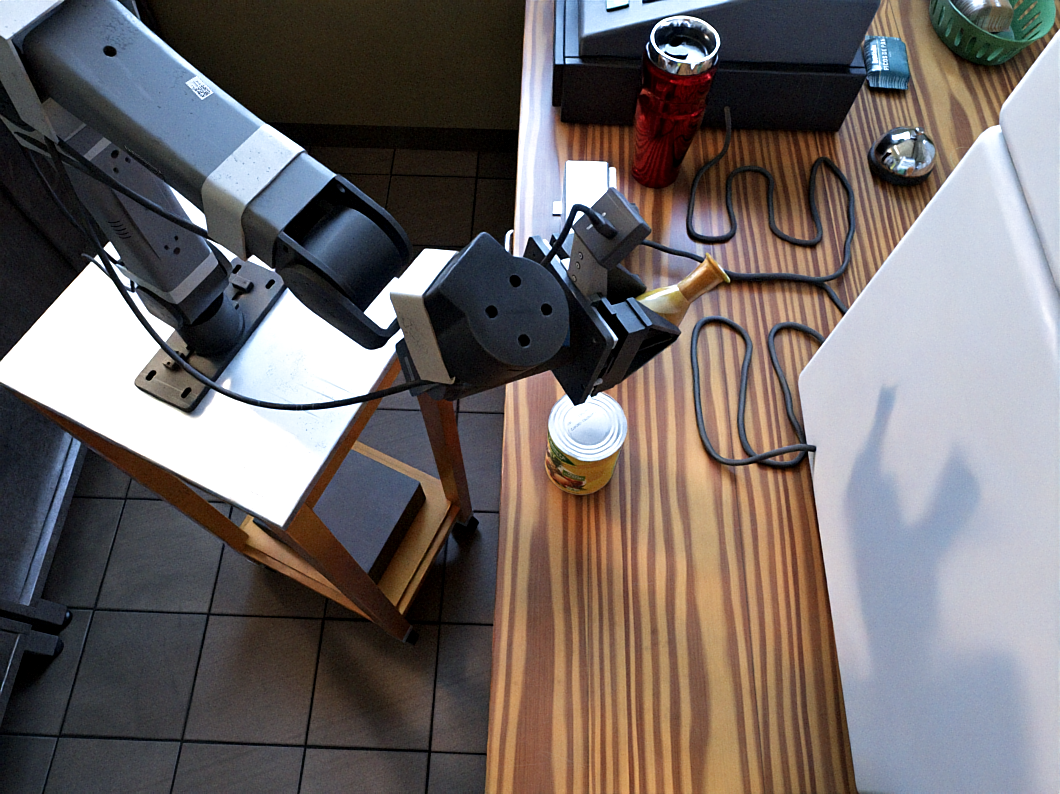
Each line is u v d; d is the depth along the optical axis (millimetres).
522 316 379
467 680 1532
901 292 573
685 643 708
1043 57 419
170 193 603
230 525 1355
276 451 753
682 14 865
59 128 451
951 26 1104
